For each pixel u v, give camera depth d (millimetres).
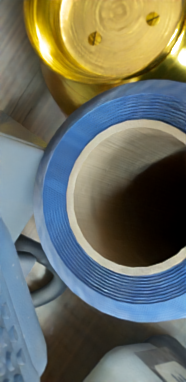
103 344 310
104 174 224
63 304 317
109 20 284
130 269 203
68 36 289
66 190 212
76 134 212
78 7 288
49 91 314
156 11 278
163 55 273
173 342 289
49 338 318
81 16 288
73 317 315
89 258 208
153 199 264
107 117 210
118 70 281
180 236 290
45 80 311
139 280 203
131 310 204
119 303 204
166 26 276
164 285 201
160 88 207
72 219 209
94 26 285
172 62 277
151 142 225
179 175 269
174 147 234
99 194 225
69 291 317
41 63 312
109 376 253
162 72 278
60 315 317
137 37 280
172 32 275
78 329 314
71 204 210
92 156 212
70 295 317
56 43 285
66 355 315
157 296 201
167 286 200
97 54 284
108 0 285
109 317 310
